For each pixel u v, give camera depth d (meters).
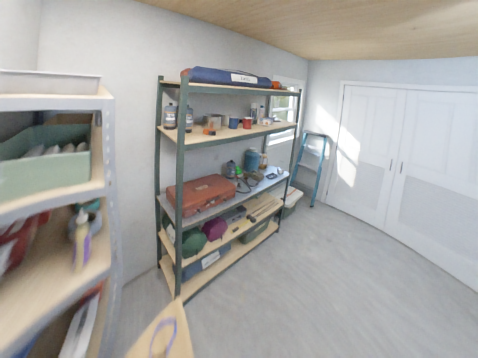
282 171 1.917
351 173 2.307
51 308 0.405
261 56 2.109
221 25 1.640
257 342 1.025
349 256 1.589
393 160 1.897
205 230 1.337
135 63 1.216
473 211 1.509
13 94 0.352
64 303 0.417
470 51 1.381
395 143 1.897
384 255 1.633
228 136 1.246
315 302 1.220
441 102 1.607
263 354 0.996
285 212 2.200
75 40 0.946
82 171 0.447
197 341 1.007
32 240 0.529
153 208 1.373
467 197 1.520
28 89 0.371
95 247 0.528
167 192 1.300
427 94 1.681
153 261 1.384
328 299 1.246
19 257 0.477
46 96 0.369
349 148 2.366
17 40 0.616
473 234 1.525
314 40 1.772
